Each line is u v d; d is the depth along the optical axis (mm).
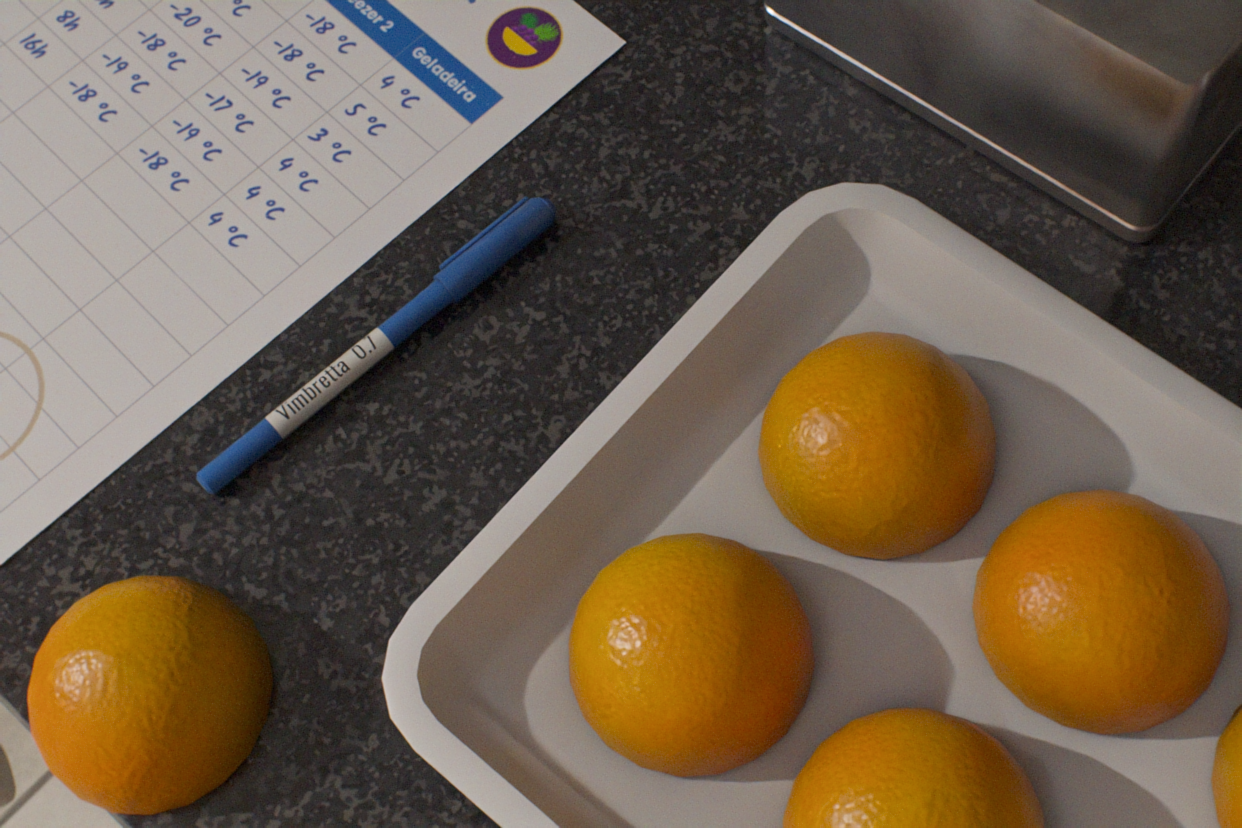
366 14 631
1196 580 481
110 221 601
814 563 524
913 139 589
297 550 542
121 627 498
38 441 566
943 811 452
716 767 492
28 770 1511
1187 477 523
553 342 567
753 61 608
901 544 514
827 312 561
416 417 559
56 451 563
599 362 562
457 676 512
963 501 513
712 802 496
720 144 595
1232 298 553
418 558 538
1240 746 473
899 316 558
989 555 508
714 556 495
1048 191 572
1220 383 541
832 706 505
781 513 532
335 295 581
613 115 603
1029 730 497
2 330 585
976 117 568
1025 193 576
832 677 509
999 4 516
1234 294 554
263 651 524
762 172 588
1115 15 501
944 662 508
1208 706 496
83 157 614
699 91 605
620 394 534
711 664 478
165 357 576
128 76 628
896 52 571
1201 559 486
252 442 550
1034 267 564
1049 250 566
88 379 574
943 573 519
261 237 593
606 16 622
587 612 500
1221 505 519
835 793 464
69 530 552
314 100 616
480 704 512
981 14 526
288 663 526
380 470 552
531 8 625
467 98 611
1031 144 559
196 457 559
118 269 592
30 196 609
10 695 529
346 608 532
